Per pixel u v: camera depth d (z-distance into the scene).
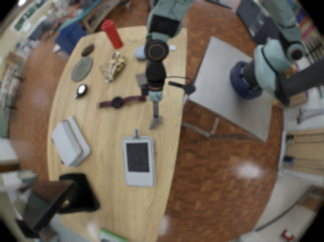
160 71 0.207
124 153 0.363
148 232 0.332
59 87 0.462
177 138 0.383
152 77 0.219
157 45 0.157
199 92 0.361
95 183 0.380
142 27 0.467
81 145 0.386
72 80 0.445
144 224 0.341
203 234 0.906
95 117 0.415
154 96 0.251
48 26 1.548
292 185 0.755
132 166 0.356
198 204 1.004
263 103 0.336
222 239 0.832
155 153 0.381
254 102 0.340
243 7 0.950
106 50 0.460
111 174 0.381
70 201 0.351
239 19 1.338
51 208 0.113
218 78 0.363
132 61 0.436
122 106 0.411
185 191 1.043
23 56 1.770
